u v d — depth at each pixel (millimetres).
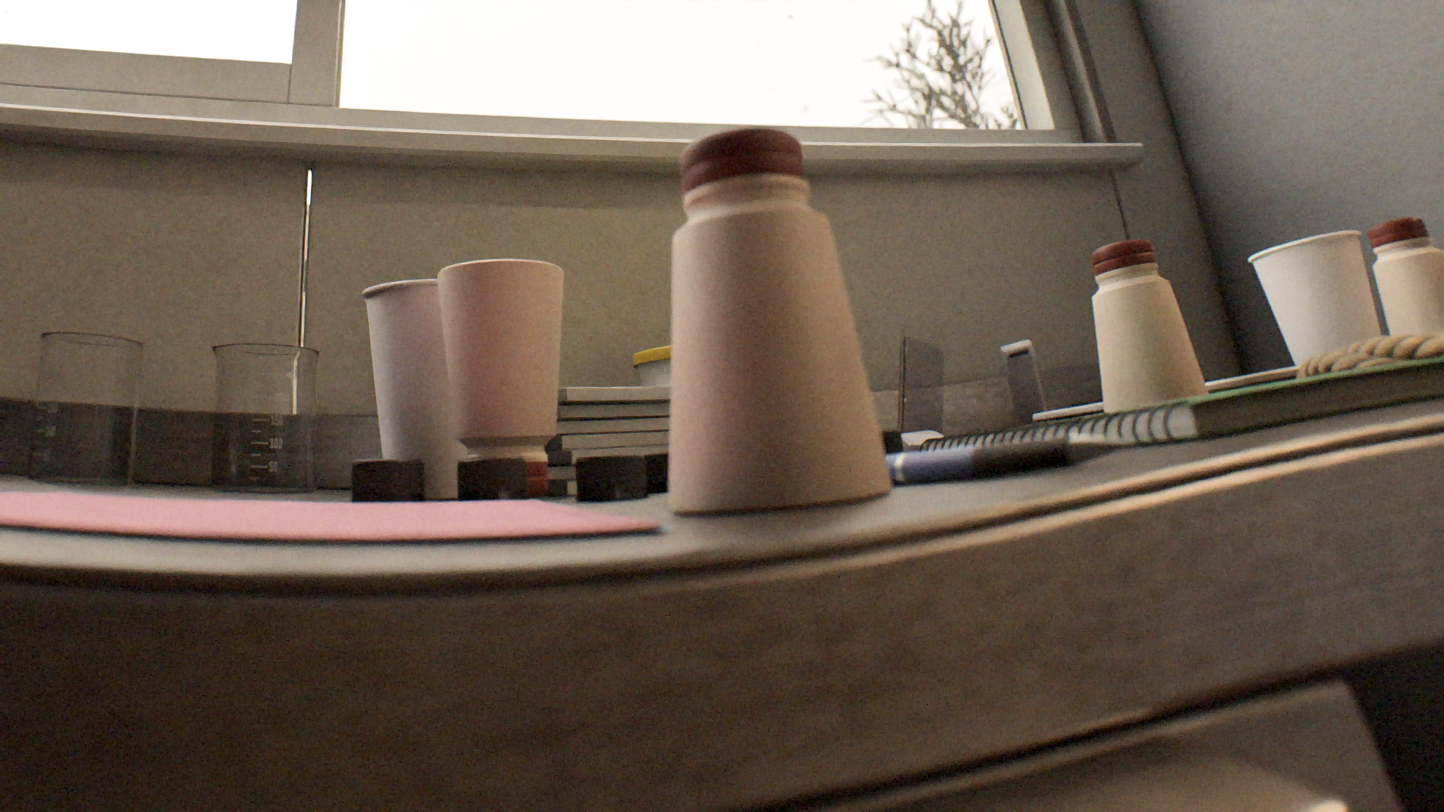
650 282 830
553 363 421
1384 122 787
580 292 812
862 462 222
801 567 145
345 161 818
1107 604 151
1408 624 160
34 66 825
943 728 135
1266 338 888
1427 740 693
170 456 659
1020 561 152
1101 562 154
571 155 835
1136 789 126
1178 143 1051
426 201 820
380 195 814
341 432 699
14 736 108
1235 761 132
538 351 415
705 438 231
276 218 783
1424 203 741
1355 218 806
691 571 144
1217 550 160
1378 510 172
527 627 132
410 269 788
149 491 462
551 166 851
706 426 233
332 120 867
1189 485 167
